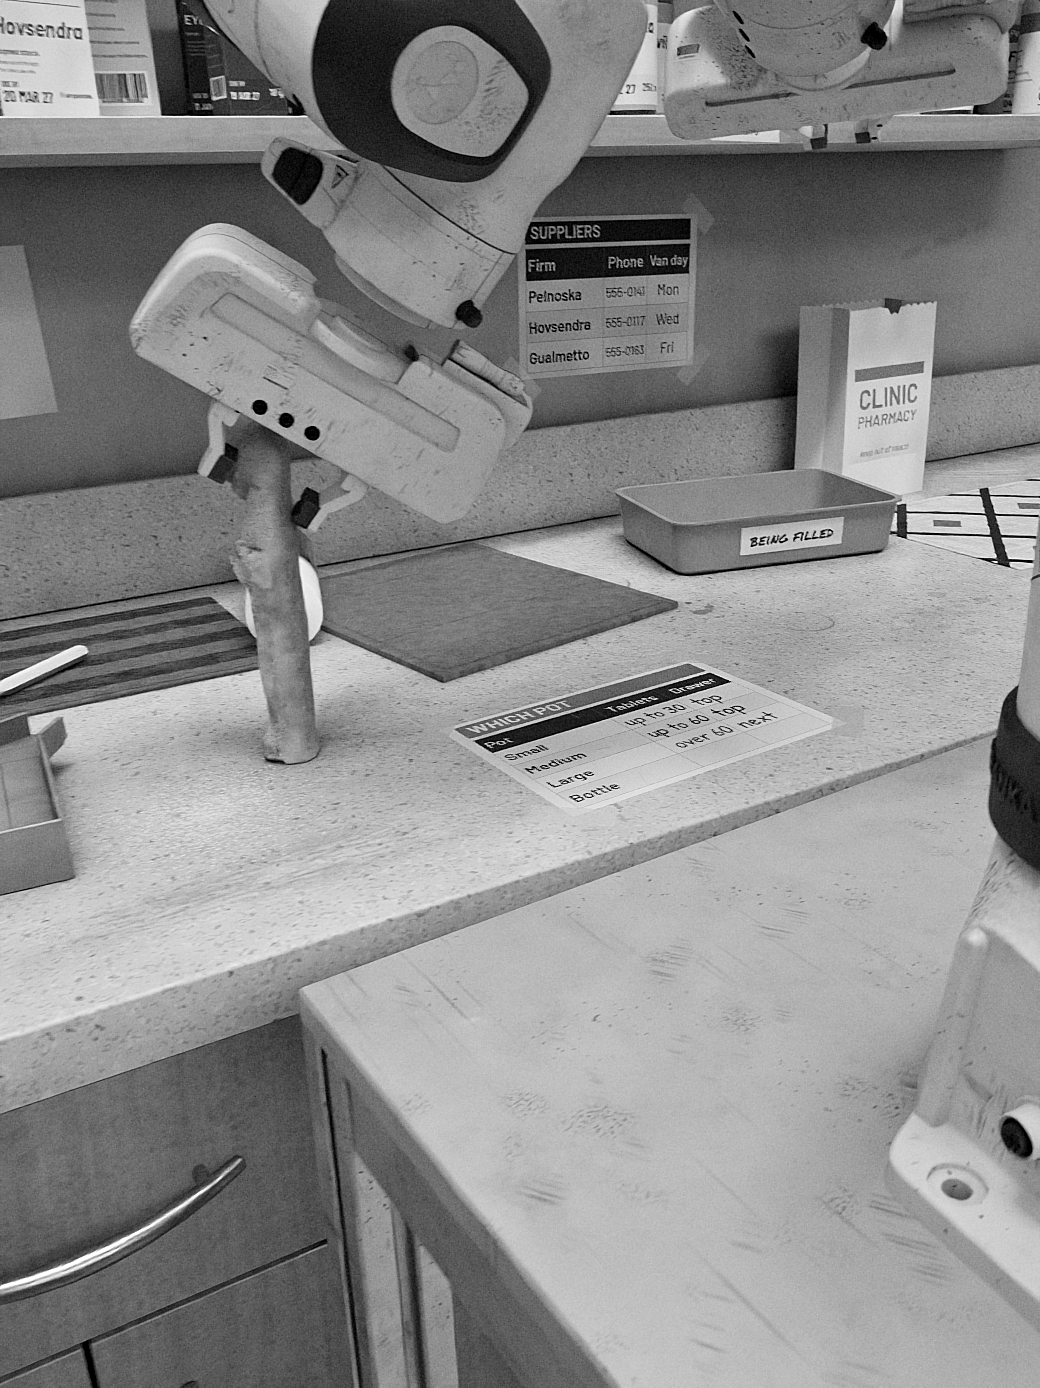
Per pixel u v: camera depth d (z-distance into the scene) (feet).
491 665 2.912
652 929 1.688
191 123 2.642
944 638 2.996
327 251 3.578
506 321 3.920
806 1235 1.184
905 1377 1.040
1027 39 4.027
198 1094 1.889
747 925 1.689
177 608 3.413
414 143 1.671
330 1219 1.699
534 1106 1.366
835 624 3.120
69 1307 1.893
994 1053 1.179
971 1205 1.171
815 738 2.476
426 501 2.255
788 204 4.304
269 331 2.053
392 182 1.893
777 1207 1.218
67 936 1.888
